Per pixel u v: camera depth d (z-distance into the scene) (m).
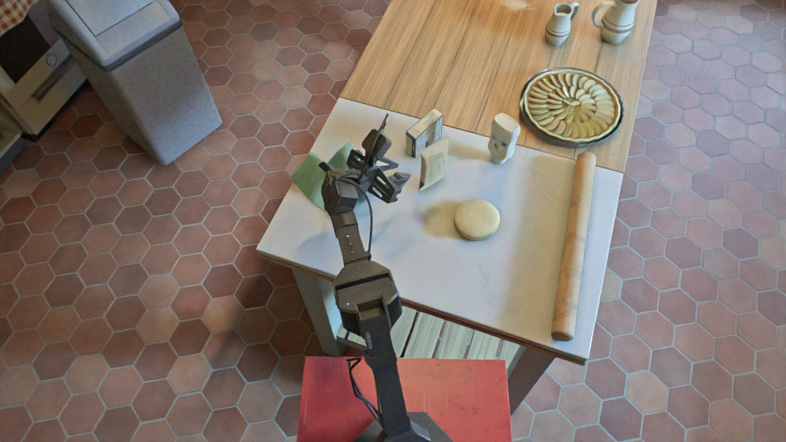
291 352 2.149
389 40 1.731
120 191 2.540
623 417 2.015
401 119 1.568
